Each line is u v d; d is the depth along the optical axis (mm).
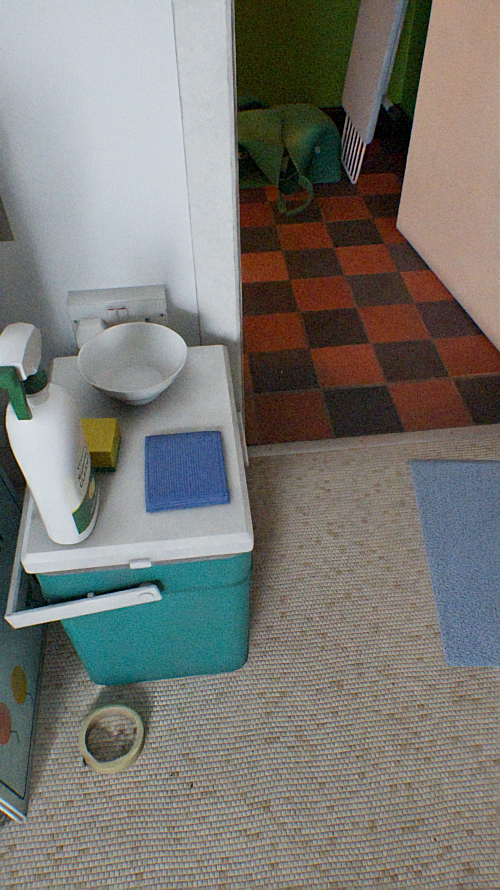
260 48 2179
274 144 2049
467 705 990
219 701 999
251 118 2129
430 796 905
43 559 747
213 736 964
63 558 749
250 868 849
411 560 1168
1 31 735
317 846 865
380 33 1866
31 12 725
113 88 790
